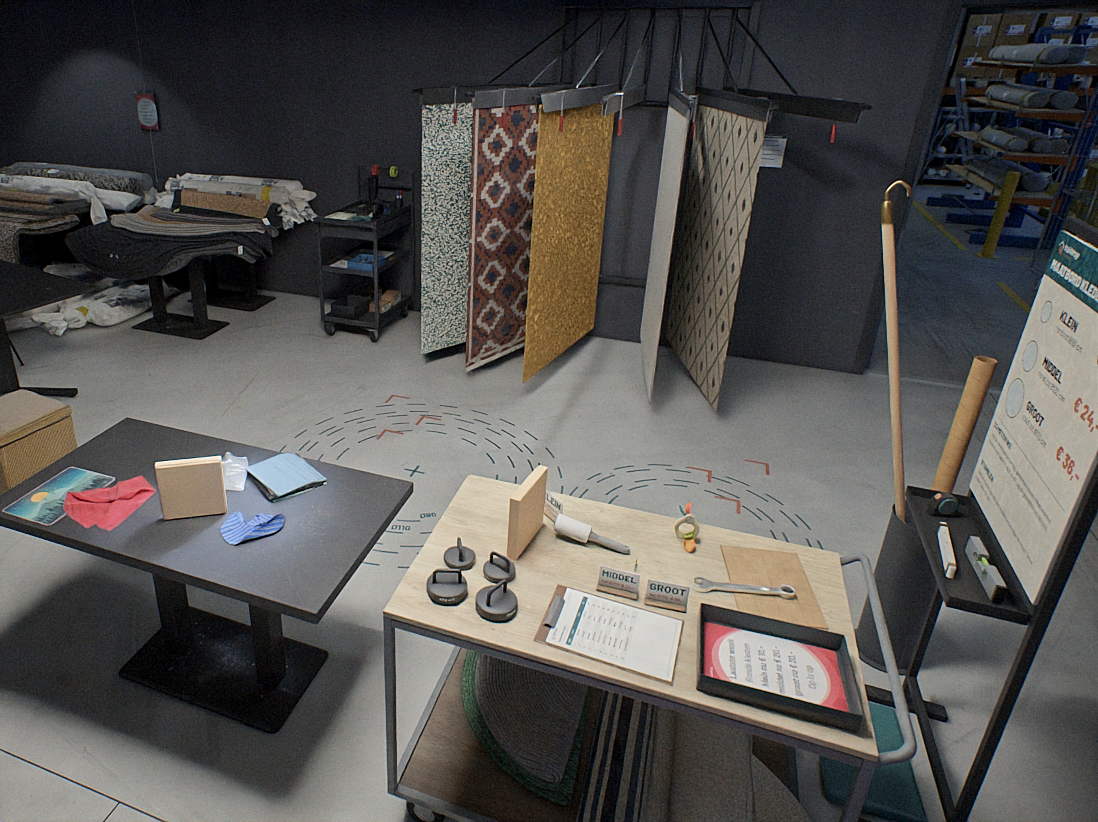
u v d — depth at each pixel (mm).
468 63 5508
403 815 2275
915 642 2767
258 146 6419
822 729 1584
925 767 2449
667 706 1681
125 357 5484
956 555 2102
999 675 2806
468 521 2256
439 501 3818
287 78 6086
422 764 2240
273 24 5959
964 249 8469
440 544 2153
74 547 2301
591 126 4786
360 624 3014
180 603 2771
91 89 6847
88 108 6939
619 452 4279
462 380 5159
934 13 4413
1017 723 2614
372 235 5423
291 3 5839
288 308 6488
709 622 1866
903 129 4672
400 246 6268
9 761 2438
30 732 2537
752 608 1911
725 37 4842
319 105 6070
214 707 2619
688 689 1677
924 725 2424
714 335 4470
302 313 6374
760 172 5056
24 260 7452
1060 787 2403
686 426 4570
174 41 6346
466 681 2486
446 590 1927
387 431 4489
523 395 4950
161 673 2756
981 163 9687
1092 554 3472
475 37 5421
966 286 7201
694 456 4243
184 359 5458
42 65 6953
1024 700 2705
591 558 2099
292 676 2749
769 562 2080
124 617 3038
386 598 3156
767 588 1963
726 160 4327
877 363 5477
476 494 2389
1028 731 2586
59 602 3115
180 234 5371
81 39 6687
